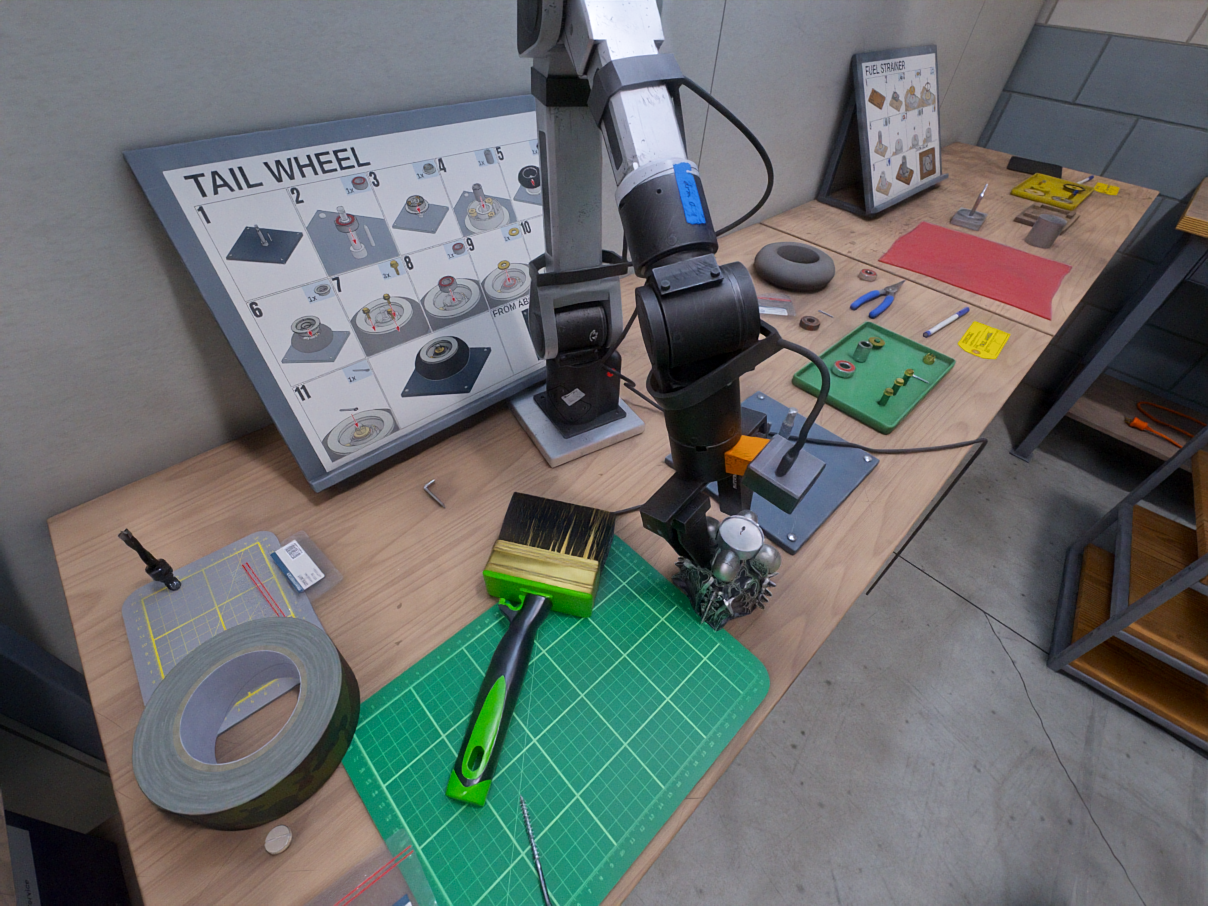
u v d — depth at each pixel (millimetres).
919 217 1284
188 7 409
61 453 509
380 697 418
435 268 597
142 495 556
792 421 582
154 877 333
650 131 336
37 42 366
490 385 660
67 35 374
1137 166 1774
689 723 415
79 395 495
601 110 347
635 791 380
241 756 386
